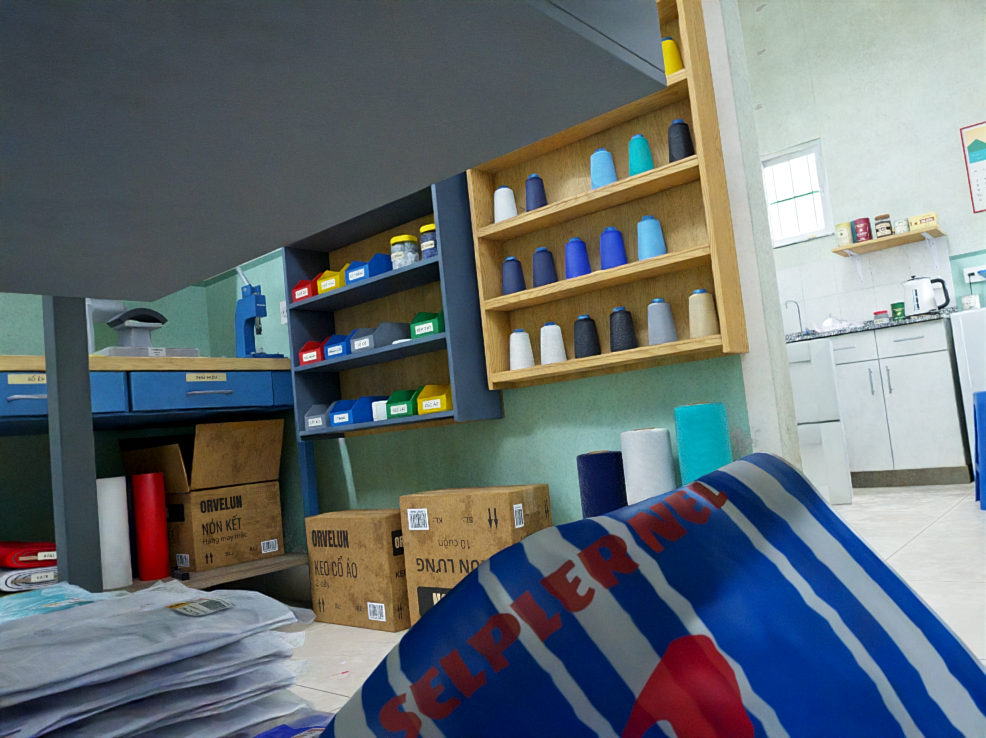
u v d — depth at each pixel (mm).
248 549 2327
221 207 520
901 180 4236
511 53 351
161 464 2293
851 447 3967
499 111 414
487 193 1925
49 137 385
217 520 2262
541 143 1779
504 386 1874
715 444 1465
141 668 463
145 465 2361
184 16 294
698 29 1555
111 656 457
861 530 2716
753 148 1591
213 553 2239
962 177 4041
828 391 3472
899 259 4243
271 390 2275
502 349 1888
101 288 707
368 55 340
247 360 2222
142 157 423
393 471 2220
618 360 1614
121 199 484
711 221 1476
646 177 1569
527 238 1886
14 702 405
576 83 389
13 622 570
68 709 436
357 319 2309
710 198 1481
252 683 534
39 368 1792
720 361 1571
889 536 2541
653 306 1592
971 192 4001
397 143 443
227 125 395
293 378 2242
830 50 4478
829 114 4486
